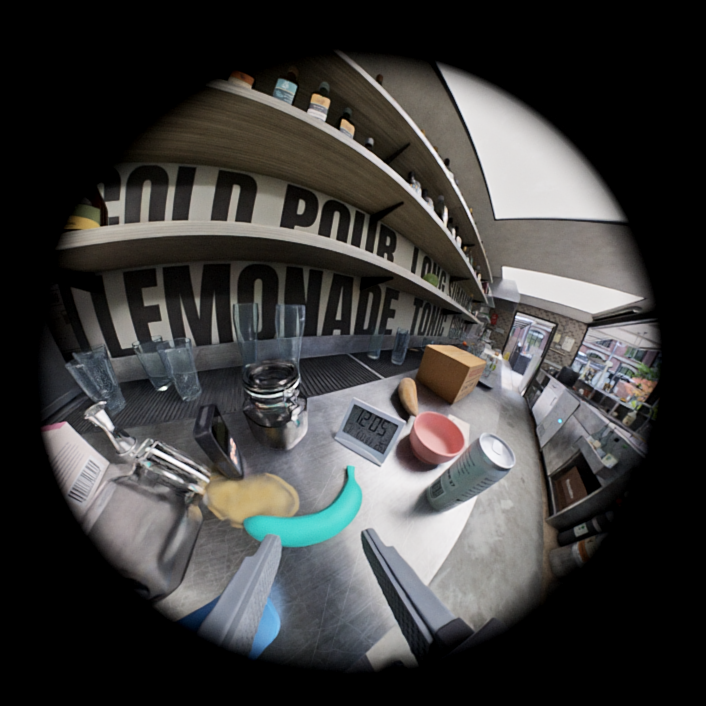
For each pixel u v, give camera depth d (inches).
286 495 6.05
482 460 3.93
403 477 7.94
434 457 7.85
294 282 18.46
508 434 49.31
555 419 33.04
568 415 25.31
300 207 13.38
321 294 21.49
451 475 5.22
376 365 24.92
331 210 15.49
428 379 19.85
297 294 19.51
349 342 27.90
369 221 19.11
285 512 5.15
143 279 6.82
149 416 6.42
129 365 8.00
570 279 22.95
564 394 32.94
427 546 3.76
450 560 12.91
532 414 61.64
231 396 12.20
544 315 66.98
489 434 4.89
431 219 15.32
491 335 116.91
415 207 13.70
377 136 7.97
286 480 6.91
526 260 33.84
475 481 3.92
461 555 13.19
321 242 10.16
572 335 47.76
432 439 10.61
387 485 7.41
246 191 9.02
